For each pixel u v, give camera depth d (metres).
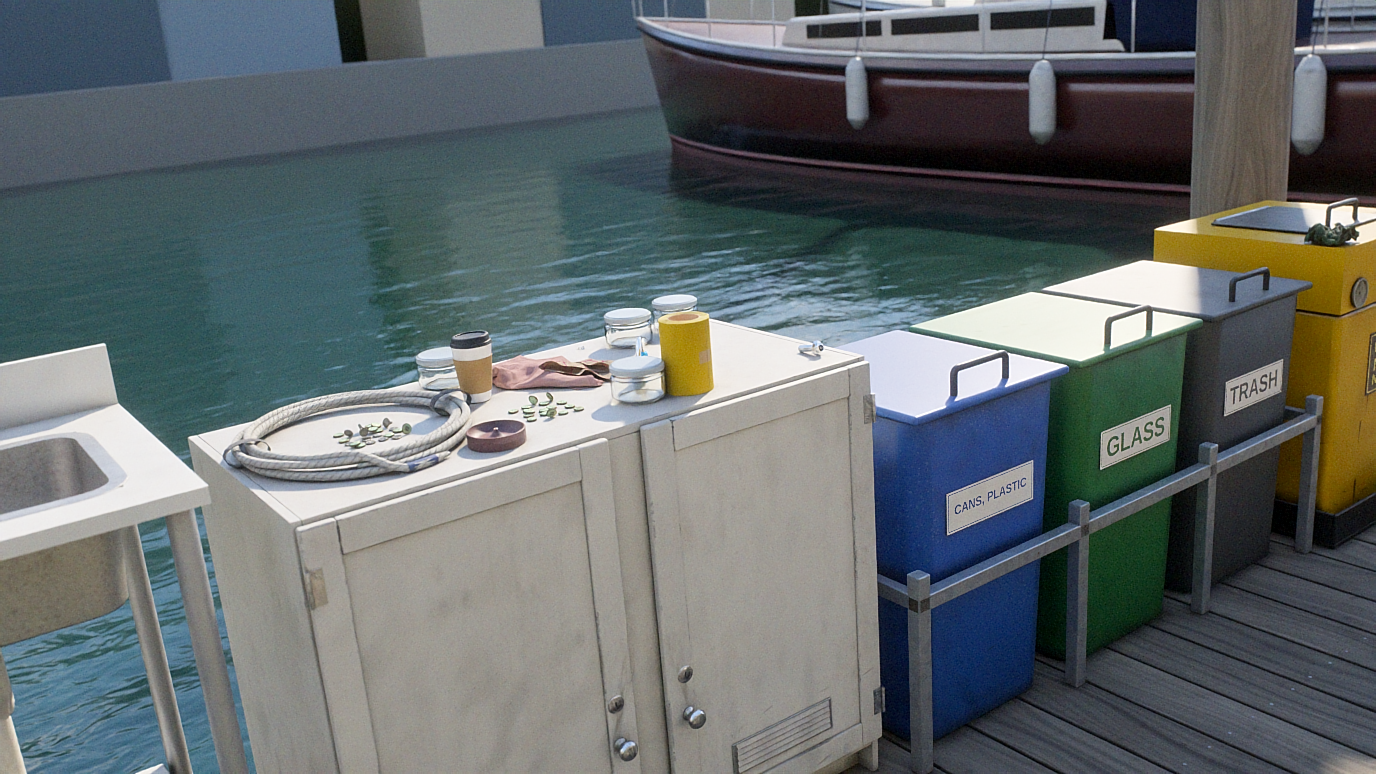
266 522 1.605
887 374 2.345
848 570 2.105
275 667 1.758
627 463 1.799
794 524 2.008
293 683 1.690
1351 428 3.029
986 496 2.261
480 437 1.754
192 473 1.472
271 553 1.621
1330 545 2.992
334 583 1.542
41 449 1.653
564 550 1.748
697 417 1.838
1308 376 2.983
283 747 1.840
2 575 1.388
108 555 1.461
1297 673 2.470
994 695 2.421
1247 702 2.385
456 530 1.638
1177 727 2.323
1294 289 2.761
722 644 1.963
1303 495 2.947
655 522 1.828
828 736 2.156
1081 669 2.481
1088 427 2.414
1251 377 2.747
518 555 1.704
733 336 2.235
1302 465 2.932
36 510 1.382
